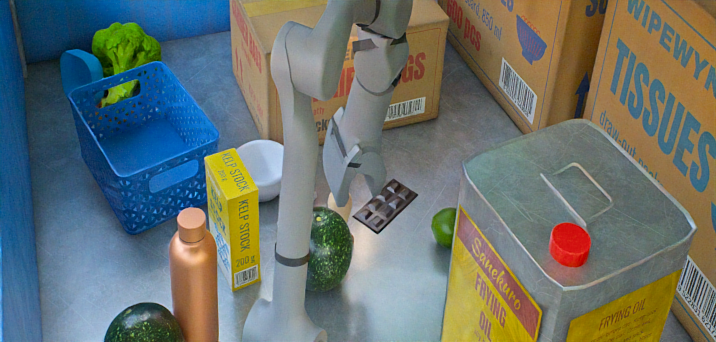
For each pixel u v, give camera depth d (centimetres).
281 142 160.9
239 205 127.7
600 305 96.7
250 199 128.3
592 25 154.5
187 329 120.1
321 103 160.1
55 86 174.4
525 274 97.4
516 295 100.1
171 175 155.0
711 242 126.3
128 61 168.4
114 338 113.5
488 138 170.5
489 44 179.1
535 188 104.8
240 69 172.2
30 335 108.9
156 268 138.6
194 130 156.0
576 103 163.5
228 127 167.8
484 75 183.4
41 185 151.8
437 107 172.8
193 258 113.9
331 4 97.2
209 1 189.2
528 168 107.6
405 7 113.0
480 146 168.4
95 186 152.5
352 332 131.3
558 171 106.6
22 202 127.2
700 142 125.6
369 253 144.3
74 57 169.7
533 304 97.0
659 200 104.6
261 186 147.2
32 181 152.4
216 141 145.3
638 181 107.1
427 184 158.7
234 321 131.4
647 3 133.7
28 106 168.8
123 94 162.8
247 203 128.3
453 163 163.8
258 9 160.4
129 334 112.9
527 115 169.6
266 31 154.8
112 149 159.5
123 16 183.0
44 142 160.8
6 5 157.8
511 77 173.0
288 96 96.9
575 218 101.1
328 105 161.0
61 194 150.4
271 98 154.7
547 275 93.4
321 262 129.7
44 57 180.6
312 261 129.6
